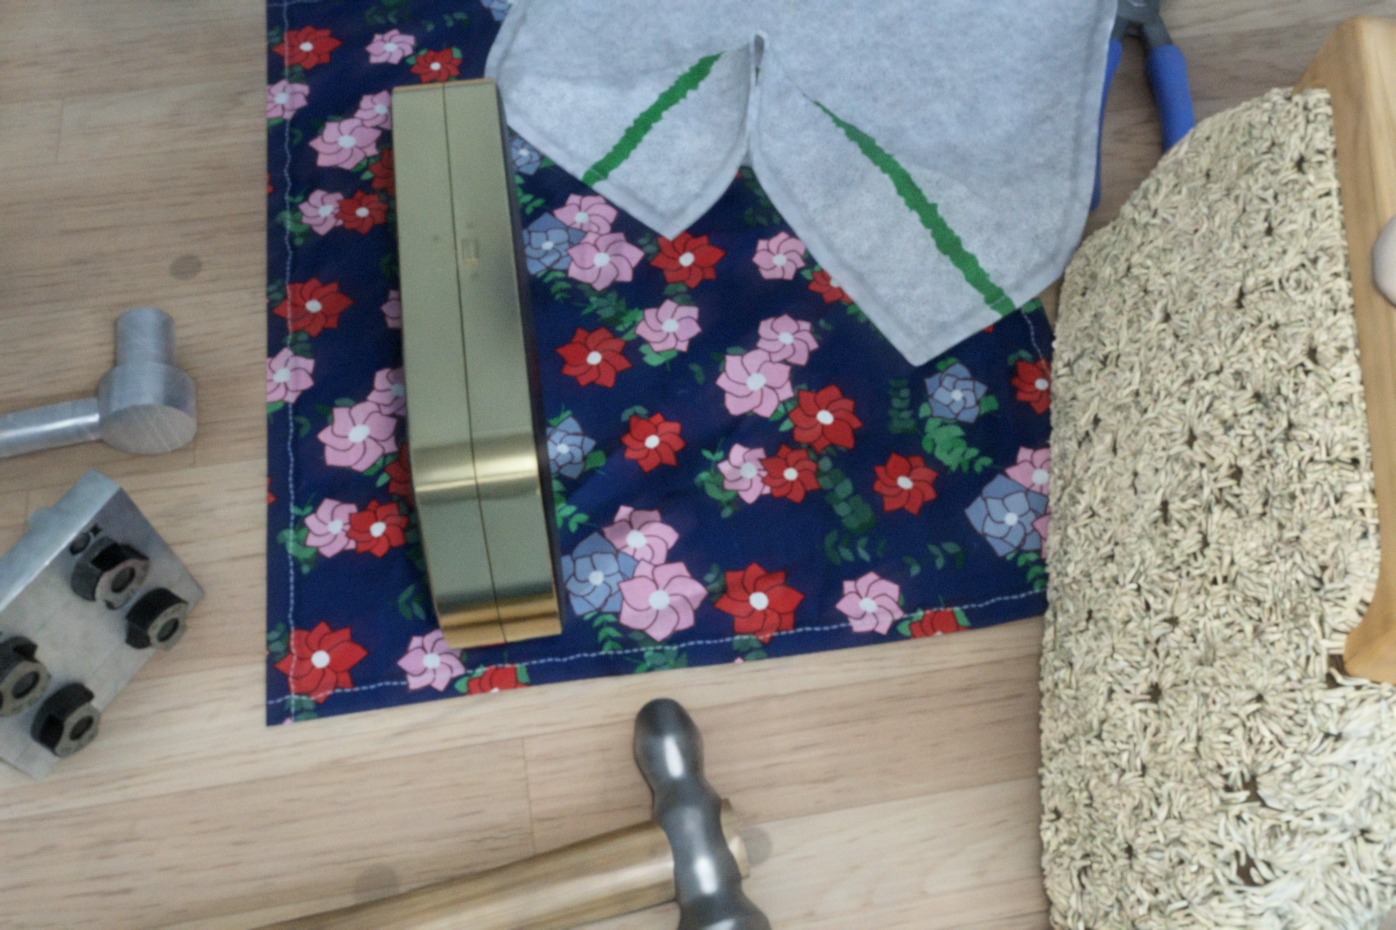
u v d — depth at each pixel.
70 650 0.396
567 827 0.410
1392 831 0.306
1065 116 0.563
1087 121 0.553
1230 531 0.348
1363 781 0.302
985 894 0.401
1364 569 0.289
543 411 0.452
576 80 0.564
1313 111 0.361
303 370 0.499
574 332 0.510
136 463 0.477
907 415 0.491
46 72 0.582
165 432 0.468
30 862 0.402
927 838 0.410
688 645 0.441
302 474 0.475
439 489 0.359
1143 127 0.575
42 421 0.457
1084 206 0.533
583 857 0.384
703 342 0.508
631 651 0.440
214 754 0.420
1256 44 0.604
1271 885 0.316
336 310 0.514
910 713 0.431
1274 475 0.333
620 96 0.561
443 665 0.436
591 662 0.437
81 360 0.501
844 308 0.517
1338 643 0.294
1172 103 0.564
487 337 0.380
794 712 0.431
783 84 0.568
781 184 0.541
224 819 0.409
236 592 0.450
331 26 0.600
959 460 0.481
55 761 0.417
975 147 0.561
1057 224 0.534
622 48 0.591
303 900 0.397
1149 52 0.585
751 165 0.554
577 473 0.476
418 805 0.413
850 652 0.442
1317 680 0.296
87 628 0.399
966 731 0.428
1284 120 0.375
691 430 0.486
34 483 0.472
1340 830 0.310
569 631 0.443
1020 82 0.585
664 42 0.594
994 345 0.509
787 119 0.562
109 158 0.556
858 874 0.403
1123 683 0.367
